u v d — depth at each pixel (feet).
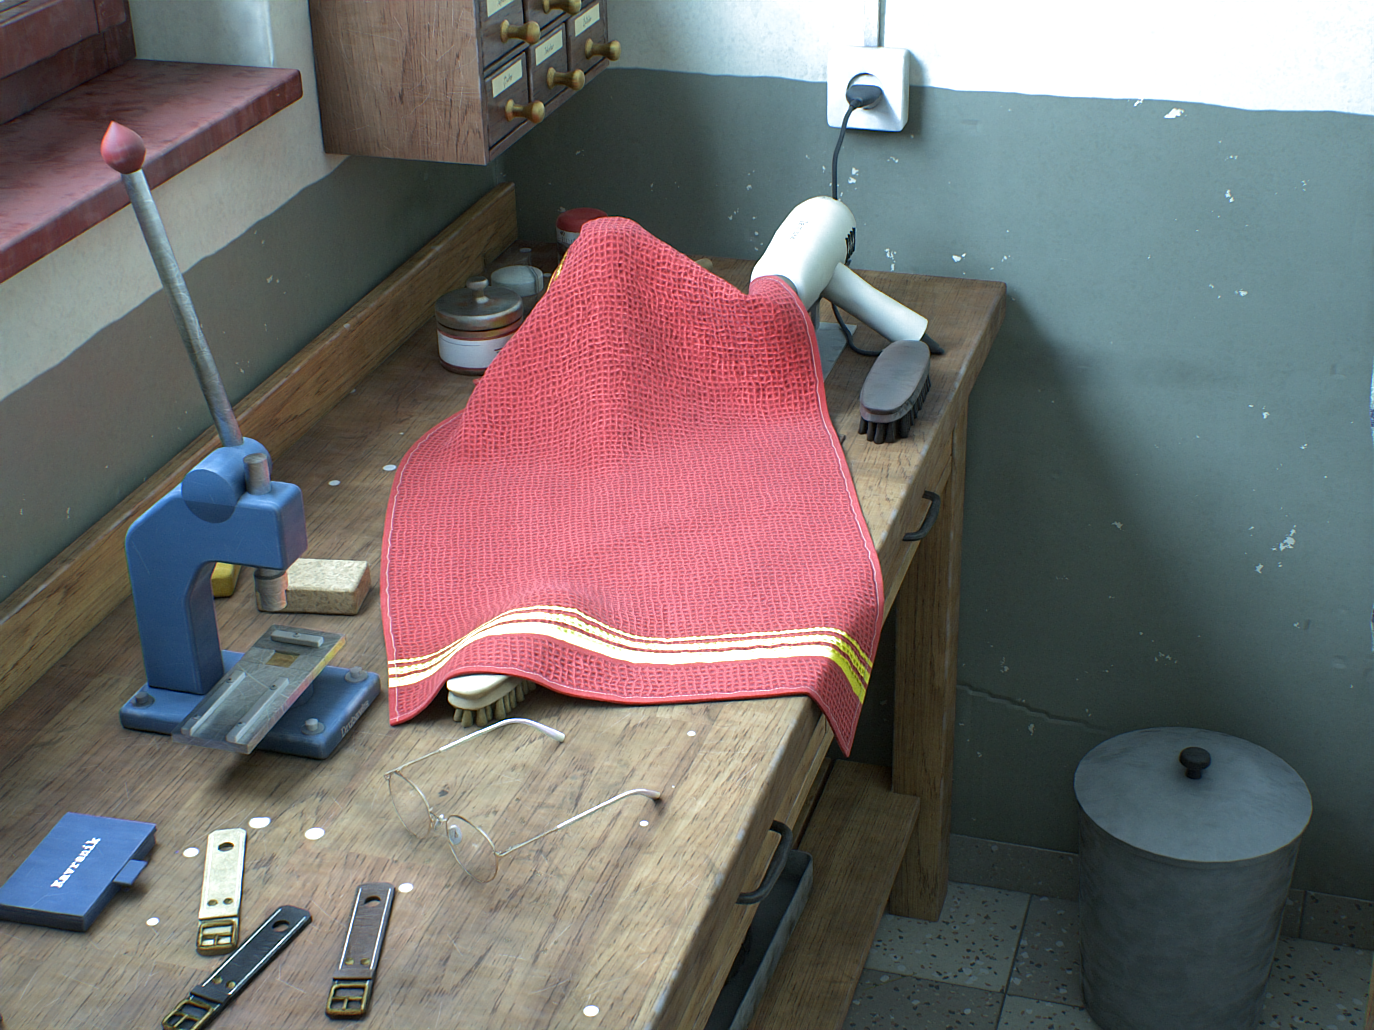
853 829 8.256
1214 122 7.193
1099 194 7.429
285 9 6.355
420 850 4.654
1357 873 8.360
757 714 5.110
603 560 5.785
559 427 6.443
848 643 5.444
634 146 7.874
